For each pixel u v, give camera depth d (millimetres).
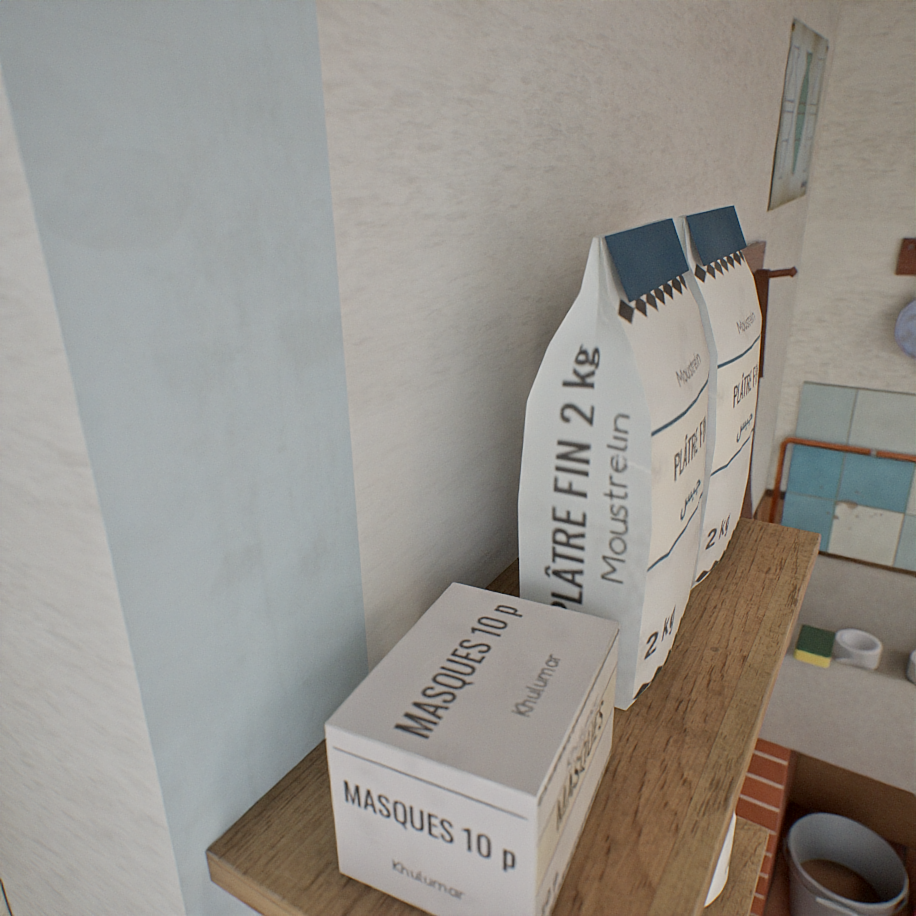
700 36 813
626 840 370
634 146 704
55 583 328
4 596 361
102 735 353
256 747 390
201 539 332
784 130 1296
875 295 1709
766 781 1703
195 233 301
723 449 549
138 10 265
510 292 543
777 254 1479
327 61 347
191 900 370
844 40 1590
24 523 325
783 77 1219
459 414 510
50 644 351
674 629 498
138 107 271
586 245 648
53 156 249
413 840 324
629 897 342
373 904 341
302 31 331
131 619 308
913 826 2078
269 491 364
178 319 301
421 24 401
